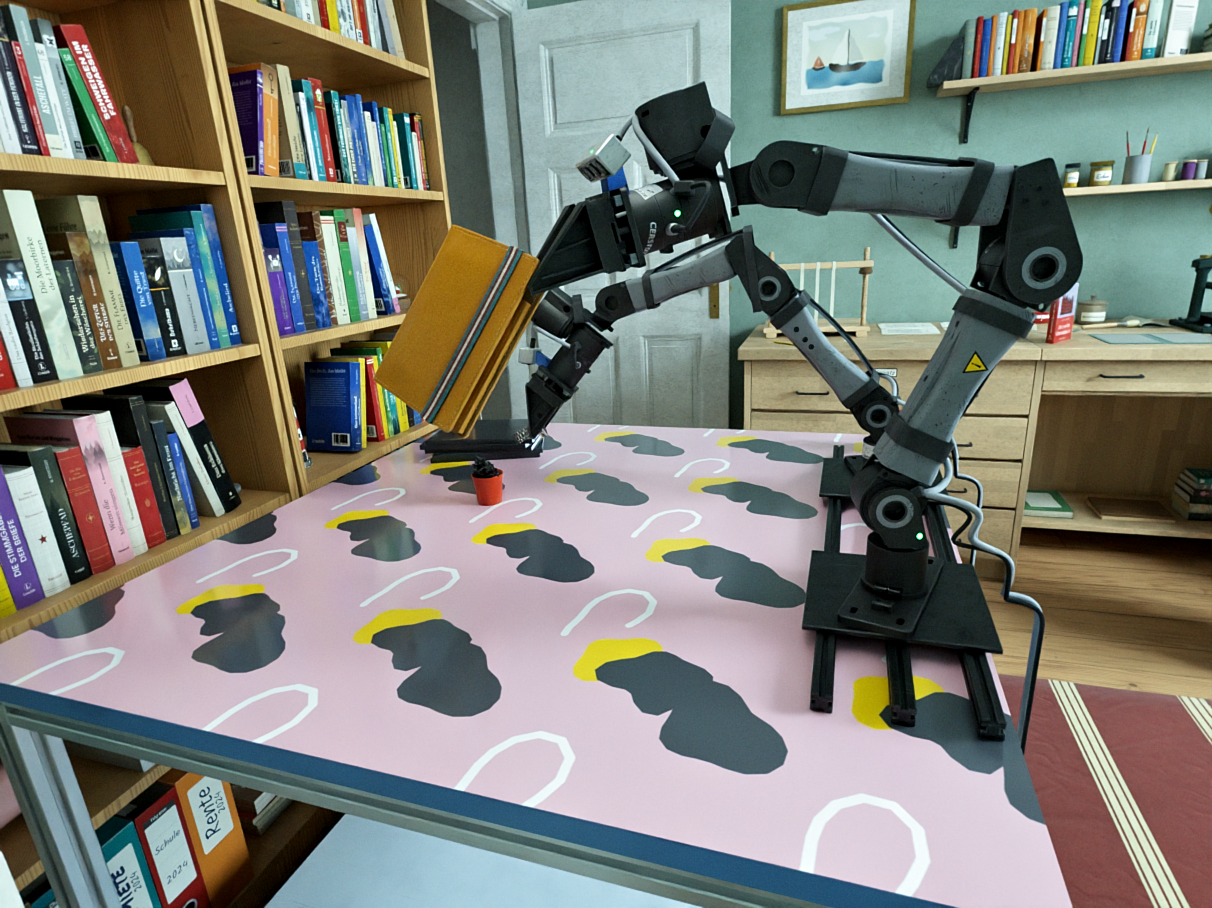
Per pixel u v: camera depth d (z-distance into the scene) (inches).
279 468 56.08
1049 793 63.08
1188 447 109.59
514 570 37.23
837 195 25.19
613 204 24.92
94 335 42.46
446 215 77.23
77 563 42.14
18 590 39.11
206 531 49.27
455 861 48.86
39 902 39.81
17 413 47.86
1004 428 93.56
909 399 28.65
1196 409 107.70
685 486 48.33
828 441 56.76
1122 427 111.51
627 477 50.79
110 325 43.29
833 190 25.09
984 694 24.49
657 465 53.10
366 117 65.74
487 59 120.09
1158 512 104.57
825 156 24.77
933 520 38.68
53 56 39.53
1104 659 82.04
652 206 25.65
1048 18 94.94
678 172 26.90
